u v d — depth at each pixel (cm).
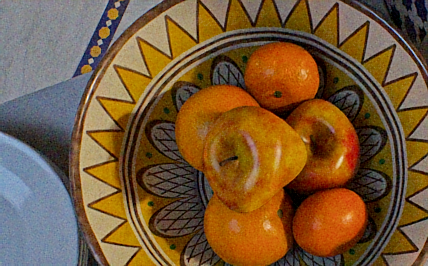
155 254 47.9
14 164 51.3
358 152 48.2
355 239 46.9
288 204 47.7
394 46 46.5
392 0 55.8
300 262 50.4
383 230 48.4
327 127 47.1
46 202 50.8
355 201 46.2
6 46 152.0
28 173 51.1
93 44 152.0
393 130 49.5
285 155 41.8
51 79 150.6
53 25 152.8
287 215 47.4
